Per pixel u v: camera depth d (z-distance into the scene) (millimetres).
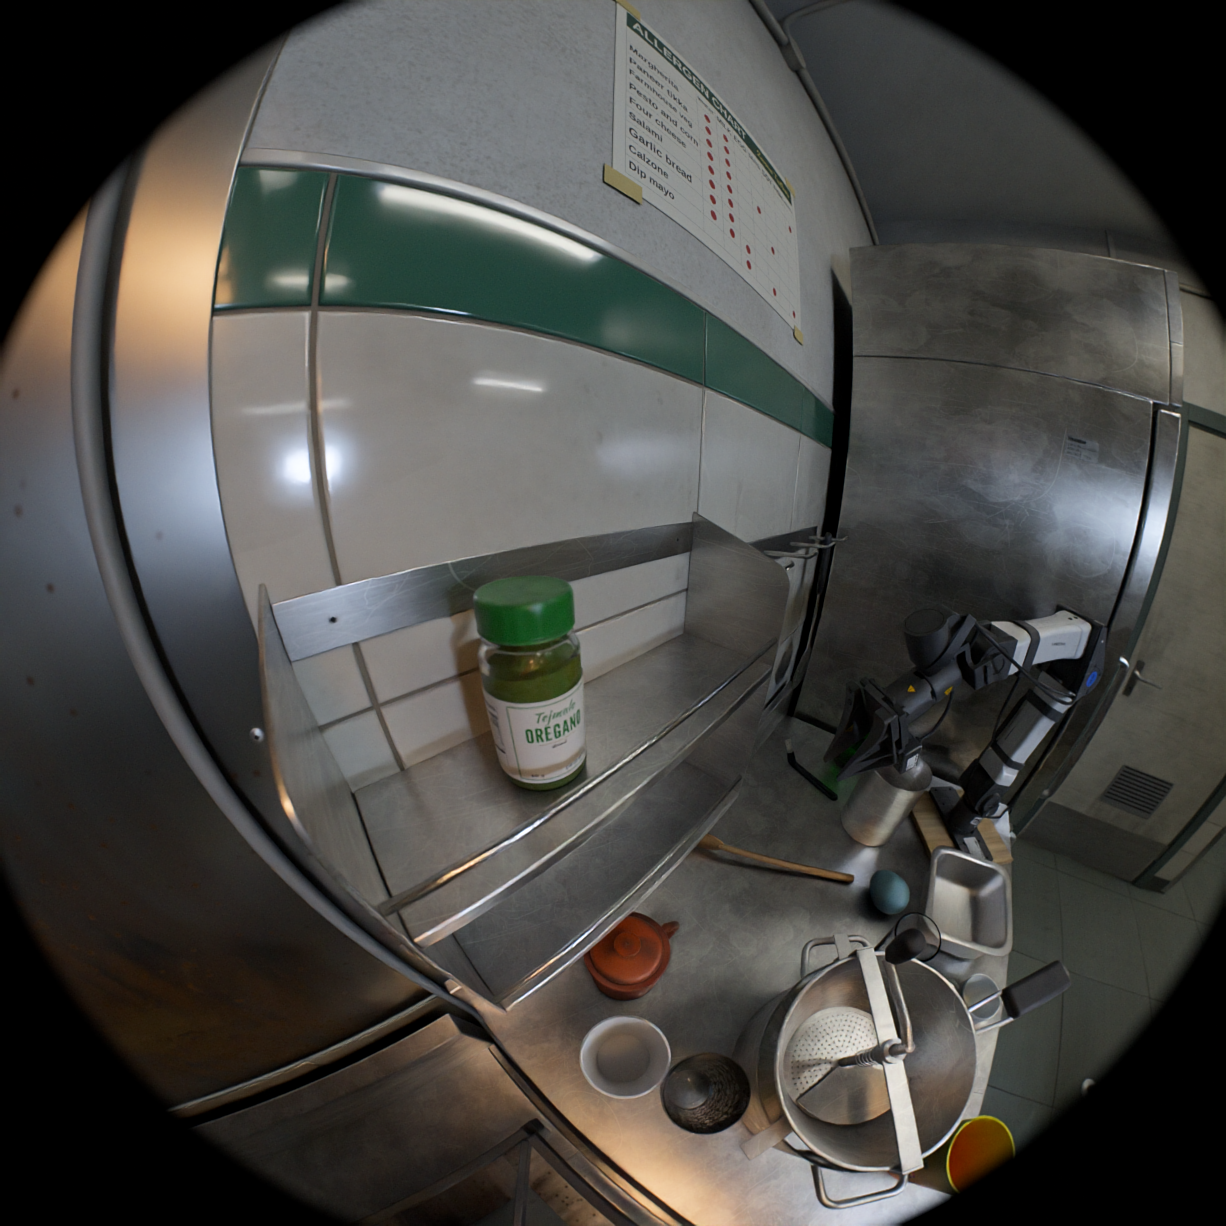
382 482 142
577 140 124
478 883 127
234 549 100
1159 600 452
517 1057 219
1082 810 719
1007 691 468
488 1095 196
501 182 116
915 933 169
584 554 245
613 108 119
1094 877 579
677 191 193
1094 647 246
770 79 185
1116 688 303
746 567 306
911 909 347
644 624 324
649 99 127
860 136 395
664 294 222
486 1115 170
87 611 50
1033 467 355
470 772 190
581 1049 189
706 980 317
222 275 54
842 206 493
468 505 178
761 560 293
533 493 204
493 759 202
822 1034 195
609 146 138
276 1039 104
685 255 229
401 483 149
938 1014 144
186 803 88
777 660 709
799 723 811
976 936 263
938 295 359
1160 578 440
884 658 657
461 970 145
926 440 487
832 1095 126
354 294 99
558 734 166
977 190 375
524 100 87
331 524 131
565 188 140
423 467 154
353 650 153
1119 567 266
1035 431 332
